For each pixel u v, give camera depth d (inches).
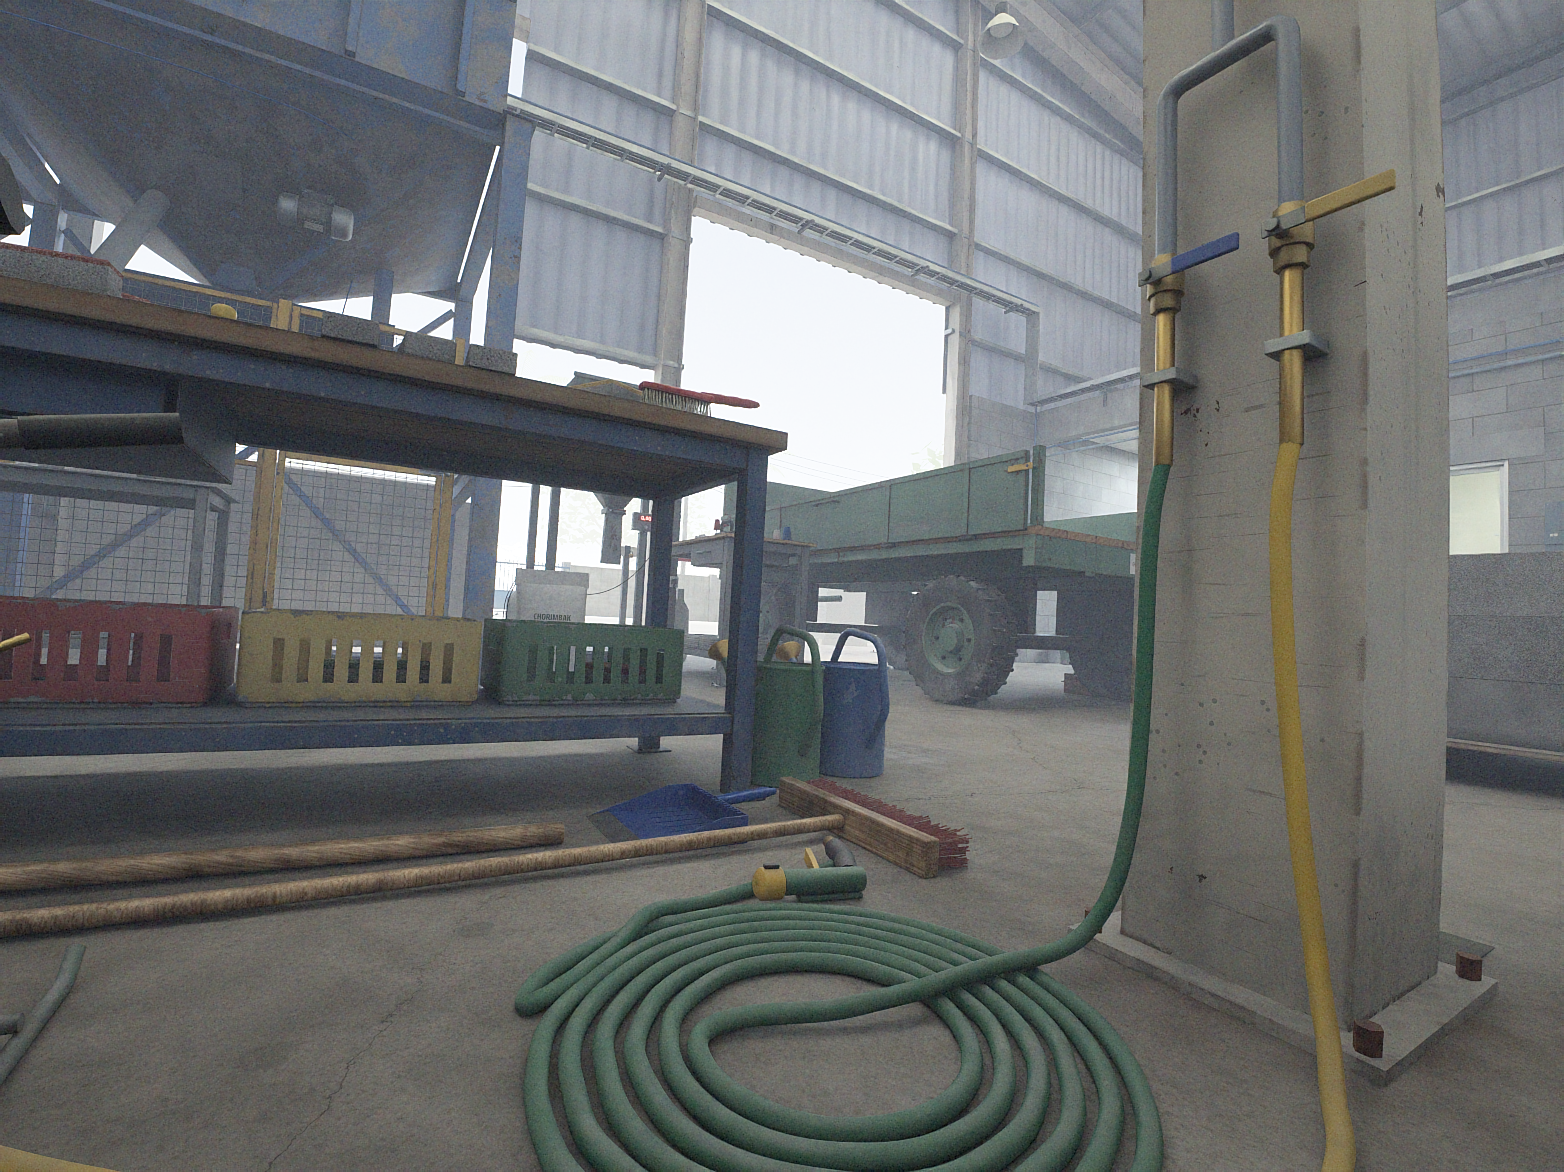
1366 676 26.72
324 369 44.18
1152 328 35.23
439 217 153.81
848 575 190.49
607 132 234.09
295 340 42.26
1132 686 34.93
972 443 323.94
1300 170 28.23
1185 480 33.29
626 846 41.64
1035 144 361.87
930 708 131.25
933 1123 20.67
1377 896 27.28
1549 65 318.92
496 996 27.01
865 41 304.81
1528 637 76.45
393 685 51.55
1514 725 76.98
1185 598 32.92
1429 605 30.38
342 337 43.21
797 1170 18.24
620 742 81.20
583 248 241.50
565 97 237.38
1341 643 27.32
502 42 128.59
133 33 104.92
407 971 28.37
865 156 303.91
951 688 138.74
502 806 52.78
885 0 307.59
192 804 47.98
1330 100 28.64
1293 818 26.03
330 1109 20.21
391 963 28.90
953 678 139.06
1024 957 29.83
